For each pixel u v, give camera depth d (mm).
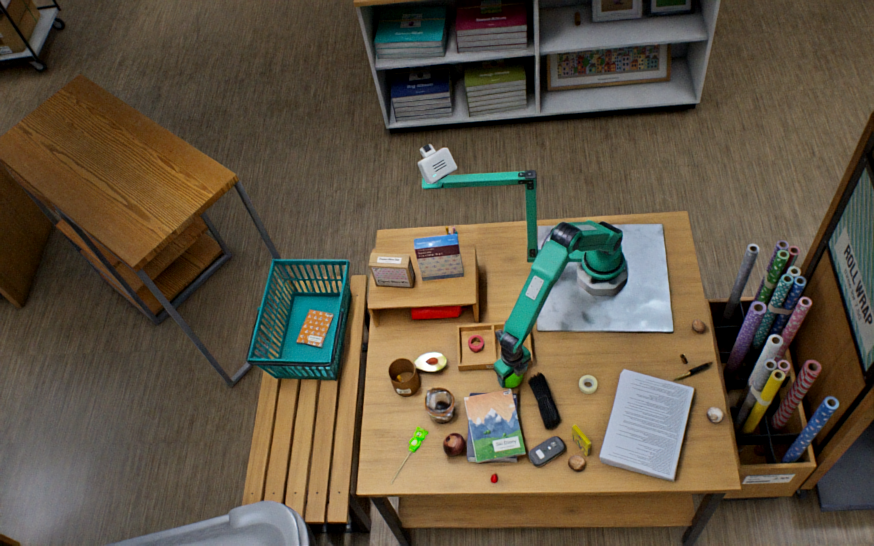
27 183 3028
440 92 3883
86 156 2980
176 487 3227
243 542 1869
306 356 2956
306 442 2765
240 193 2873
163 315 3696
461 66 4118
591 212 3684
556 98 3979
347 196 3970
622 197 3705
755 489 2687
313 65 4569
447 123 4021
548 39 3658
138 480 3270
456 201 3845
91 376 3596
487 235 2778
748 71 4029
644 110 3965
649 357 2426
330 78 4484
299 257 3799
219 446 3302
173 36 4926
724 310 2842
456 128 4118
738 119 3862
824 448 2483
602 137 3930
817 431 2315
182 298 3739
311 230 3882
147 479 3267
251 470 2738
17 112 4754
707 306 2857
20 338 3781
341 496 2636
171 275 3773
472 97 3889
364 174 4036
